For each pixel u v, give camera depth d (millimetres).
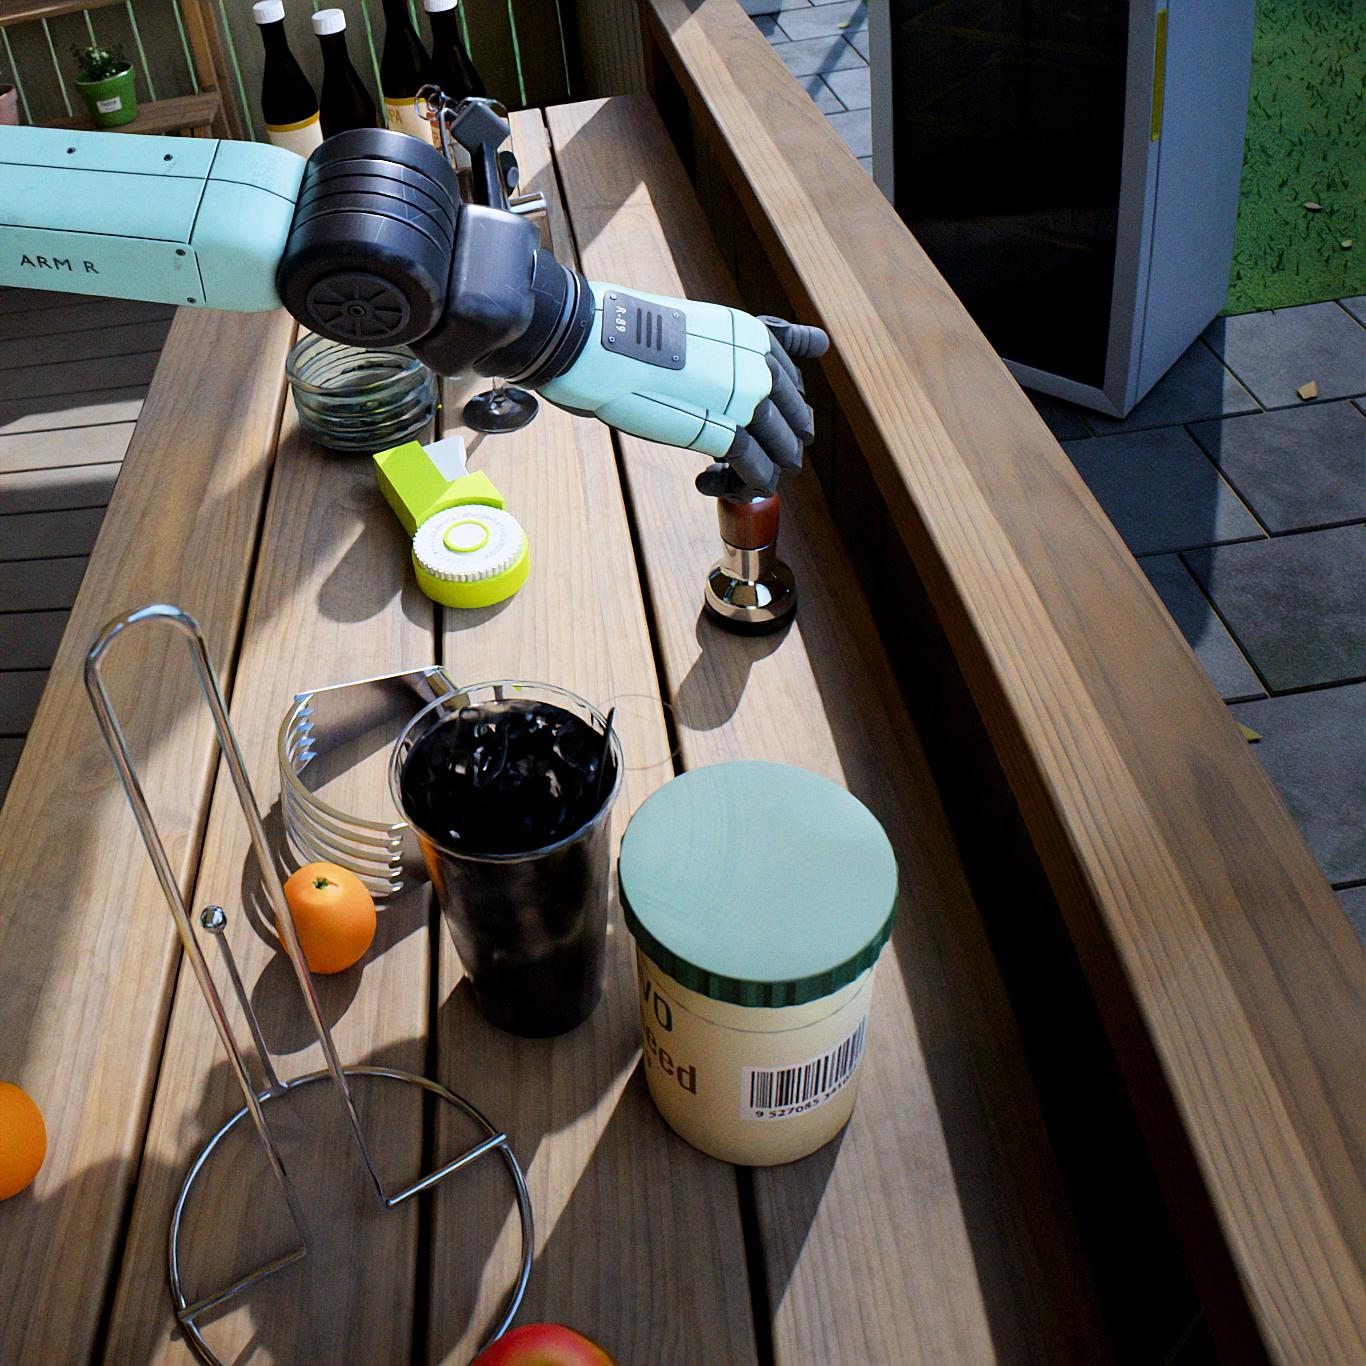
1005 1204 415
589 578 797
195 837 696
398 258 521
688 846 453
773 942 409
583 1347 379
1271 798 421
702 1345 406
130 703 800
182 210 555
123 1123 549
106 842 703
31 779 760
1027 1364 363
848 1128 463
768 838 446
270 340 1173
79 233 567
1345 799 1270
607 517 844
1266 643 1502
